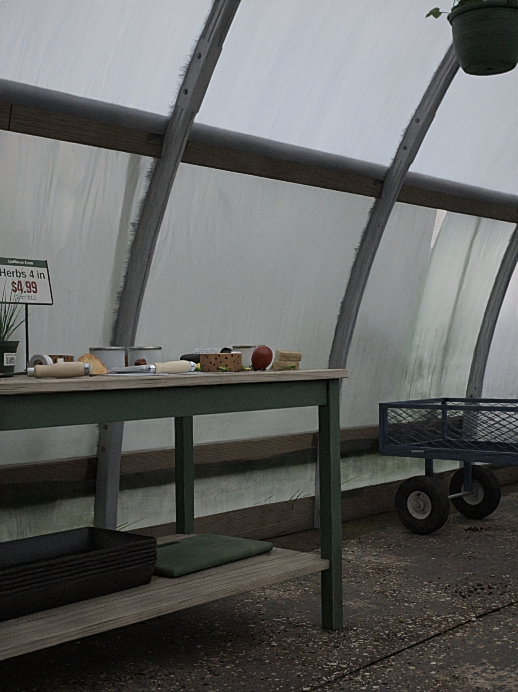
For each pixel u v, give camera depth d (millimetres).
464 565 3522
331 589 2723
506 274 4969
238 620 2845
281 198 3630
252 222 3580
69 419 2079
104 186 3044
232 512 3884
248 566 2658
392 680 2309
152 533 3573
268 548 2832
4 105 2681
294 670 2388
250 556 2788
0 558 2436
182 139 3097
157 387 2264
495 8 3001
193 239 3405
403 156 3938
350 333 4168
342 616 2749
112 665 2451
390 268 4314
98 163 2988
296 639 2649
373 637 2652
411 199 4178
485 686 2258
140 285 3236
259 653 2530
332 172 3757
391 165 3981
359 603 3015
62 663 2473
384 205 4006
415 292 4527
